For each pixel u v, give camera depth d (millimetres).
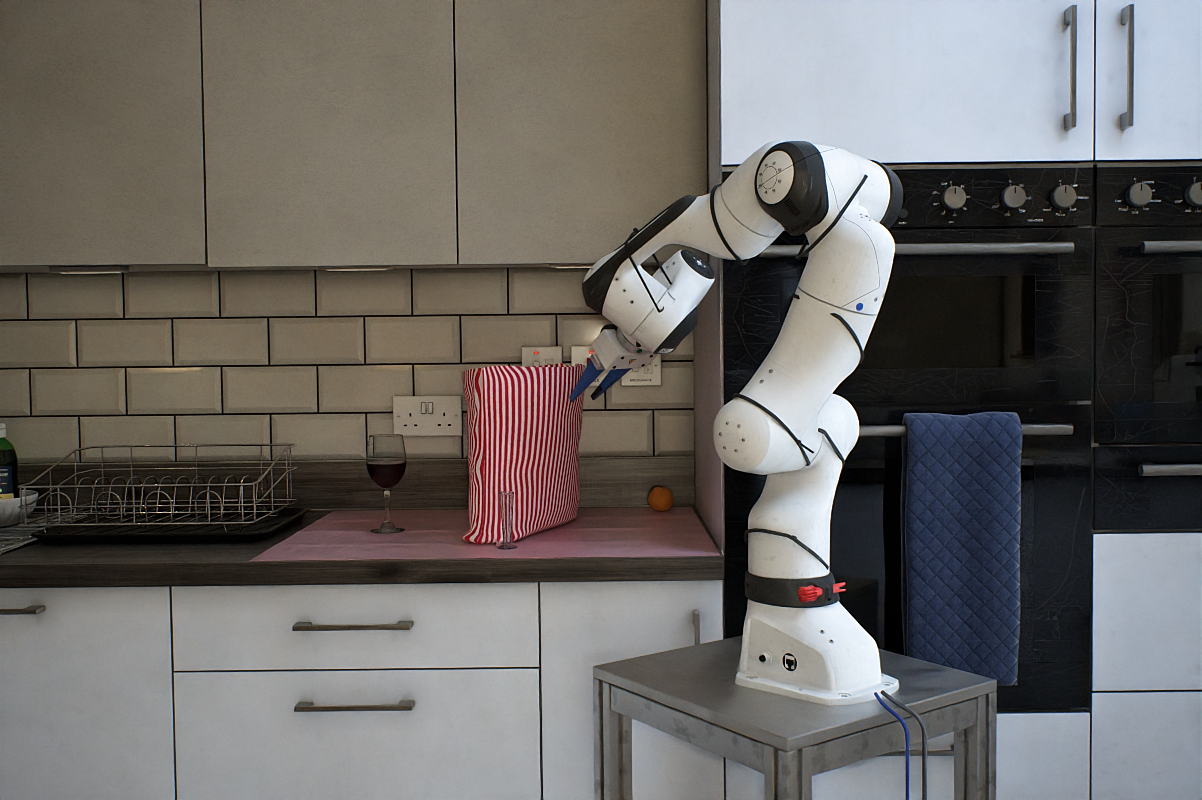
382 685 1894
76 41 2061
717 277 1926
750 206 1605
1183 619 1890
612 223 2075
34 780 1901
